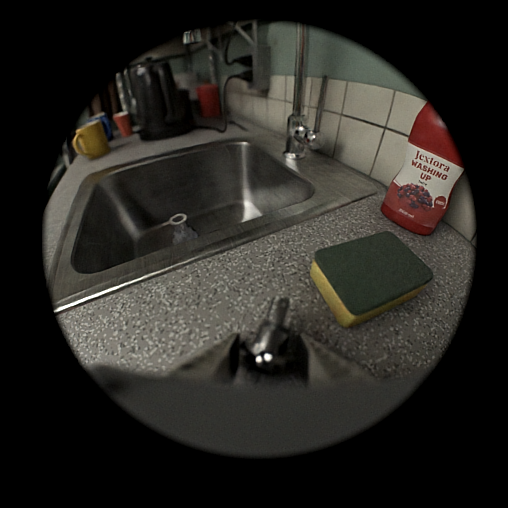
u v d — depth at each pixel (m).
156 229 0.511
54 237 0.242
